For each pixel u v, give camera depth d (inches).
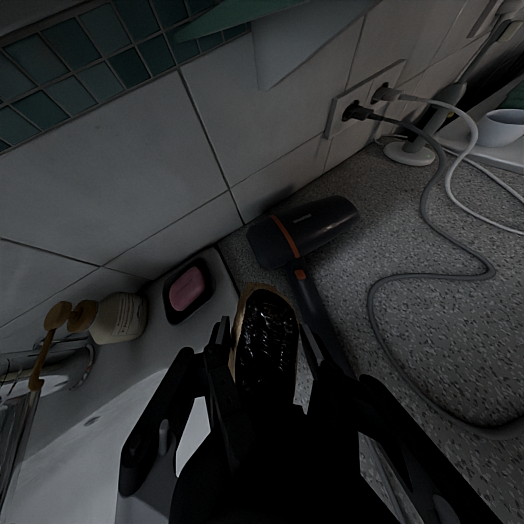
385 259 9.97
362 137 14.72
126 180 7.10
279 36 4.85
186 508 2.08
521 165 11.31
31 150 5.10
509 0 10.77
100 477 10.30
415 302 8.45
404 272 9.32
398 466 2.75
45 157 5.36
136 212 8.41
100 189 6.83
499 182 10.64
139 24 4.50
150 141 6.55
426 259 9.40
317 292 8.99
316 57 7.63
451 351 7.19
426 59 11.76
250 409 3.08
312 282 9.25
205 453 2.55
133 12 4.32
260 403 3.20
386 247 10.34
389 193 12.47
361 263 10.20
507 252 8.60
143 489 2.39
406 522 5.18
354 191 13.45
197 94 6.26
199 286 10.80
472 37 12.09
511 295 7.67
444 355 7.18
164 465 2.61
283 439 2.66
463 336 7.34
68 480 10.54
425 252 9.61
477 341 7.15
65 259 8.21
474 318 7.57
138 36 4.63
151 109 5.89
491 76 20.48
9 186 5.40
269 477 2.29
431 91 15.33
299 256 9.93
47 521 9.80
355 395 3.34
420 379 6.98
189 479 2.31
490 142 12.51
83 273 9.37
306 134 10.82
